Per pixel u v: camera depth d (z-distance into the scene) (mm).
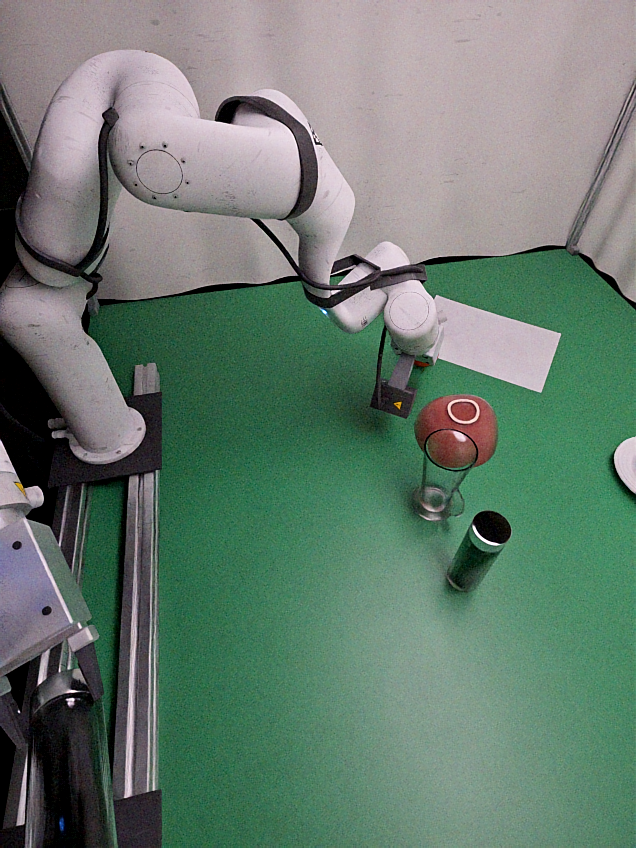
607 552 740
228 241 1118
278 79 897
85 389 692
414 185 1101
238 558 735
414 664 638
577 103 1052
